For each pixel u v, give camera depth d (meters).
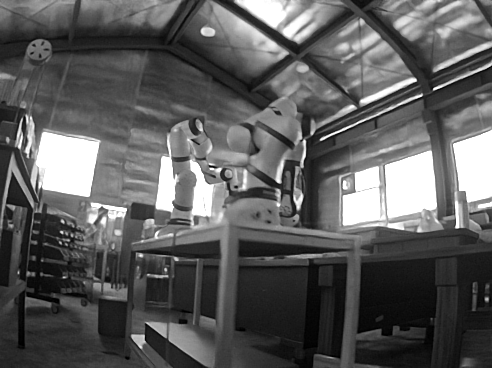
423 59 8.267
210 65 11.756
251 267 1.824
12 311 2.215
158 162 10.324
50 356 1.377
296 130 1.045
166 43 10.993
